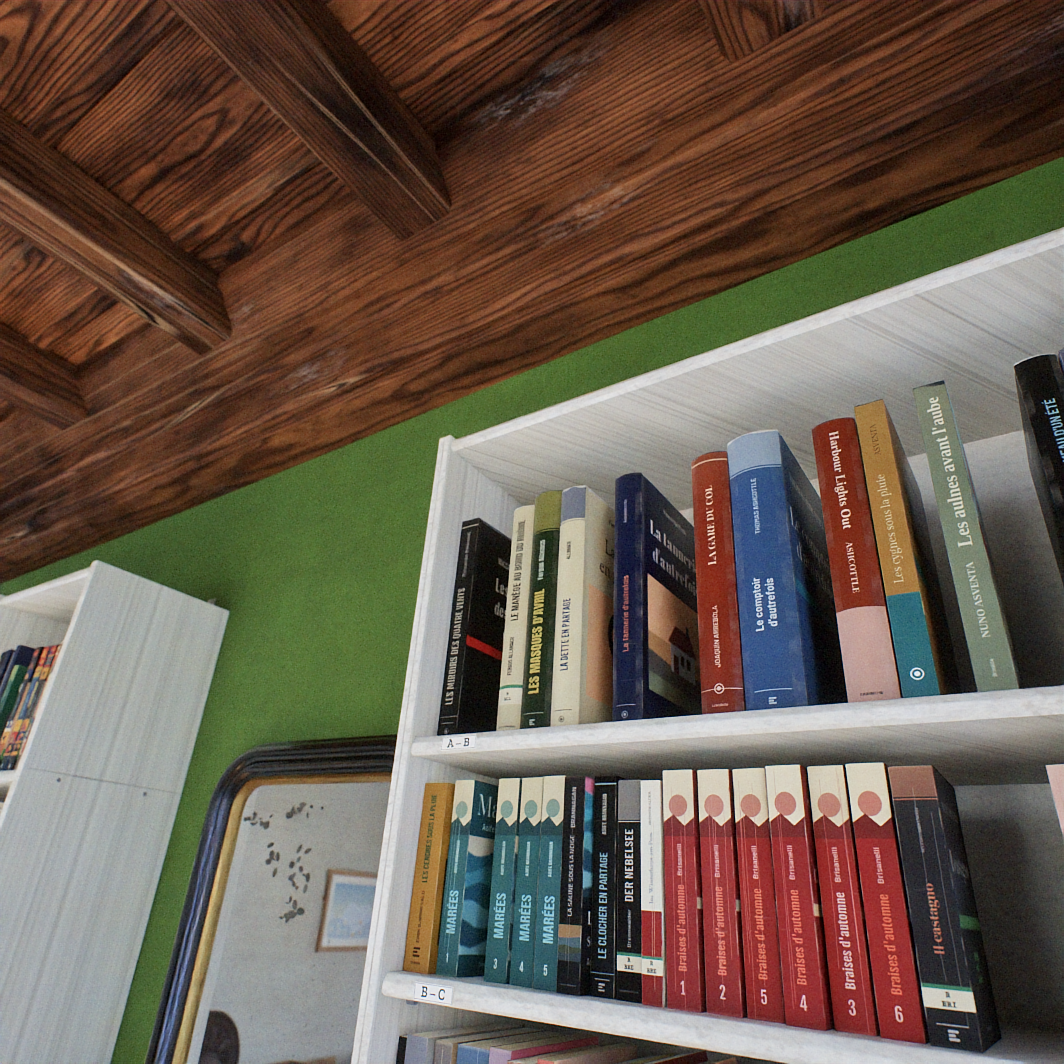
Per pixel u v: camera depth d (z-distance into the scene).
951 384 0.728
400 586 1.260
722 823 0.562
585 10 1.105
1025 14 0.858
